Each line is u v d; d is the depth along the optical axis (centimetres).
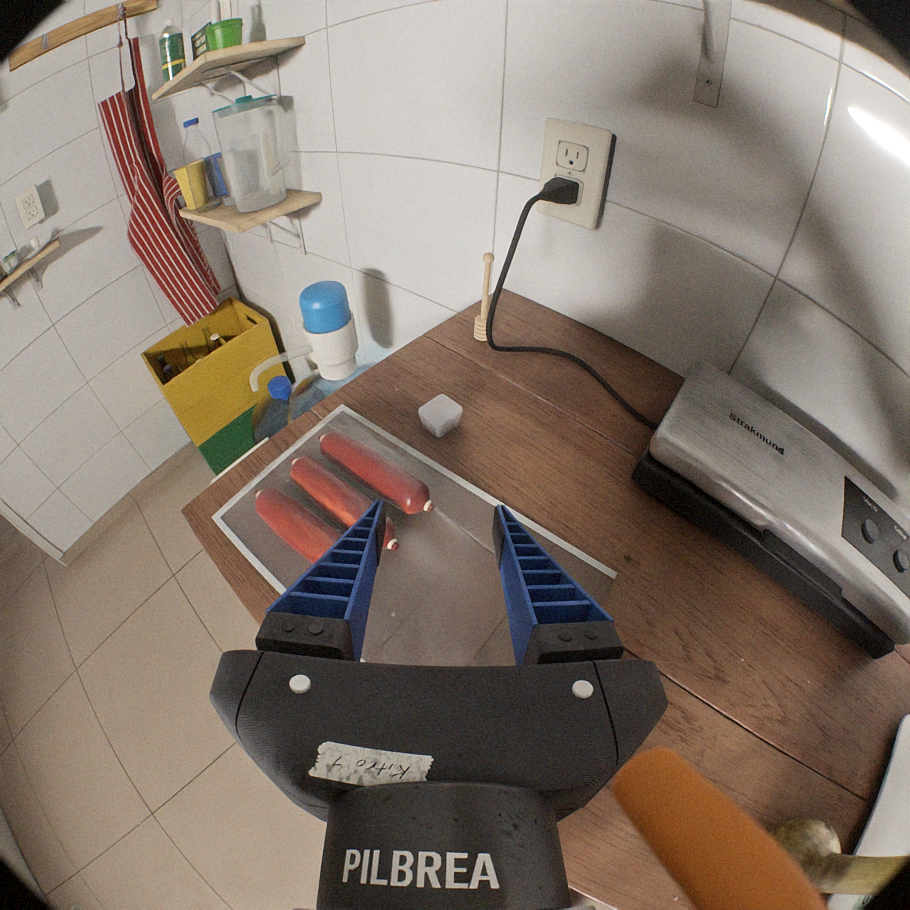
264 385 128.3
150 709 87.5
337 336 61.5
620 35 21.7
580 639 11.5
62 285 73.0
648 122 27.6
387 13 31.2
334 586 13.8
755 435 28.8
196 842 63.3
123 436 118.1
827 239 22.6
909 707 16.9
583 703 8.9
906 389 22.9
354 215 65.3
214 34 33.6
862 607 20.6
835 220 20.8
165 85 41.5
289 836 71.0
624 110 28.2
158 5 35.0
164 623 106.2
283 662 9.5
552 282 49.6
